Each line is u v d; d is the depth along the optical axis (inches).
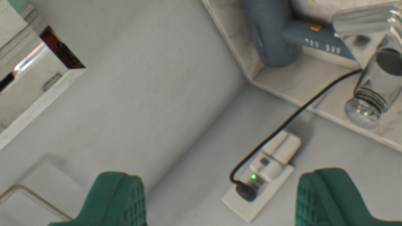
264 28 22.25
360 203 2.37
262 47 23.15
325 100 21.98
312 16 22.27
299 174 19.87
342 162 18.84
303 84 24.03
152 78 23.33
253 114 25.49
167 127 24.73
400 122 17.71
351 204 2.36
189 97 25.26
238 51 25.75
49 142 20.38
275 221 18.38
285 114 23.90
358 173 17.74
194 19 24.26
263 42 22.87
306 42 21.12
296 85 24.32
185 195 23.11
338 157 19.23
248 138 24.09
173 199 23.33
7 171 19.30
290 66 25.97
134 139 23.46
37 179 20.35
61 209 21.53
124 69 22.14
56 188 21.10
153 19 22.60
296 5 22.86
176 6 23.33
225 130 25.77
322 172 2.88
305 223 2.80
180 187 23.85
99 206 2.76
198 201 22.21
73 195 21.81
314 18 22.24
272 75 26.32
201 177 23.62
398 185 15.84
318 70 24.17
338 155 19.33
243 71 27.11
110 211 2.71
